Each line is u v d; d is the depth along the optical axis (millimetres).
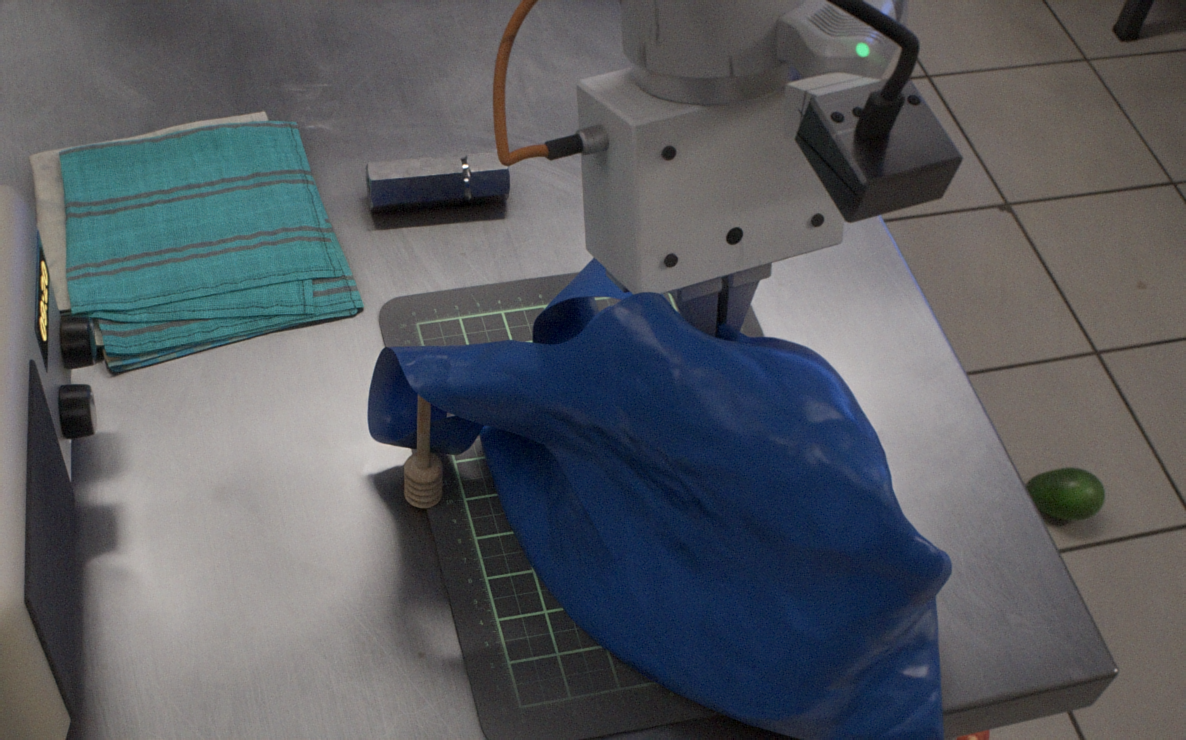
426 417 749
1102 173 2258
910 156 506
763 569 664
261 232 895
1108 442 1984
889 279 904
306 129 961
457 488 814
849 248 917
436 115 970
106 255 884
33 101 973
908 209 2201
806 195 637
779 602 669
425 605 779
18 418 655
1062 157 2274
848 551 629
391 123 965
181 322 864
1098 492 1861
